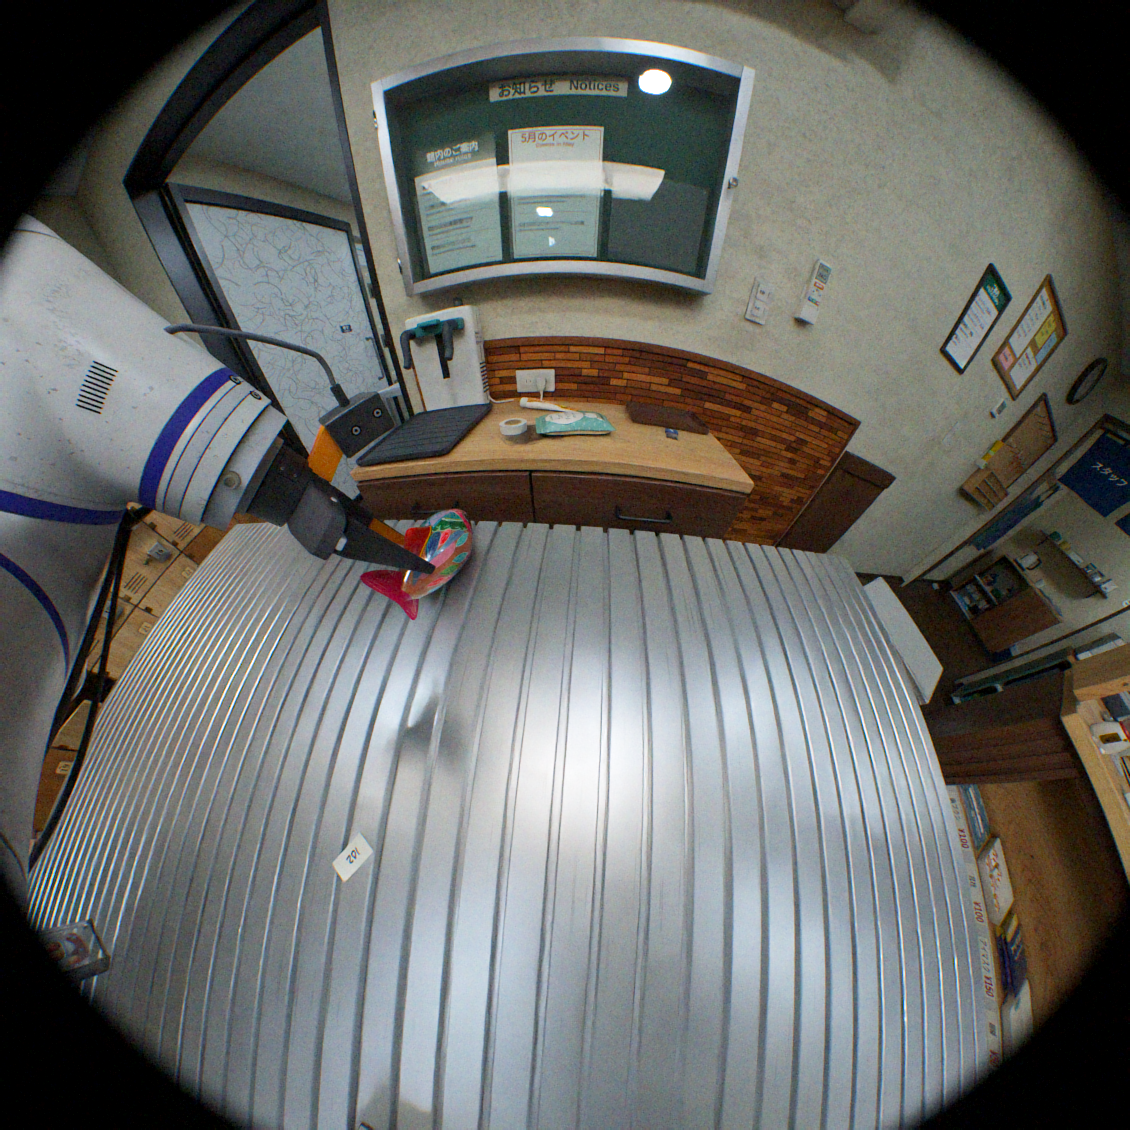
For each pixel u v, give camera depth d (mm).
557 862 124
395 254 273
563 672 252
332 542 112
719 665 244
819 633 262
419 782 156
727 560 345
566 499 472
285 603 254
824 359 408
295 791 112
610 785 171
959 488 496
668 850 128
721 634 269
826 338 359
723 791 166
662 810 153
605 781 181
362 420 120
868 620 270
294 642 222
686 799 165
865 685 204
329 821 106
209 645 172
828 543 1013
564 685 243
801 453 680
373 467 412
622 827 145
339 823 109
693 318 433
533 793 164
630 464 410
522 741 195
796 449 675
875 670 213
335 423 105
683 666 246
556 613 284
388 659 230
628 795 164
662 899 98
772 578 326
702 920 79
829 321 319
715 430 692
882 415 455
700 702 219
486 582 306
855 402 467
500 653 250
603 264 320
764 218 185
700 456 455
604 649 270
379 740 173
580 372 592
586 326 487
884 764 130
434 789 154
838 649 244
